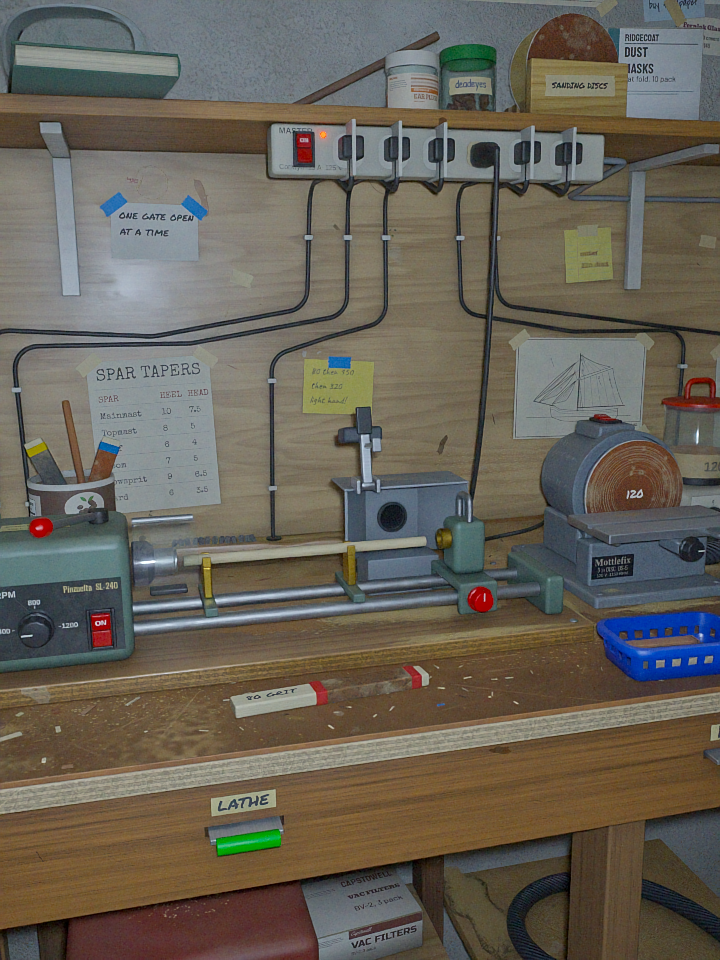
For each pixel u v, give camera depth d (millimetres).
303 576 1106
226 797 696
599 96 1108
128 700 769
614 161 1090
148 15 1144
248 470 1262
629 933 846
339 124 992
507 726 733
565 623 886
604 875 831
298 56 1199
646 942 1325
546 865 1508
